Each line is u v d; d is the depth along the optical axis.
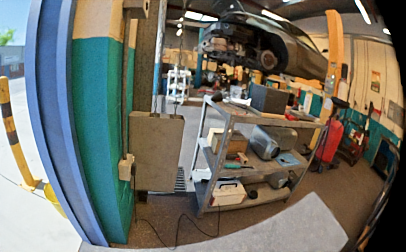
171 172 0.833
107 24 0.347
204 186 1.162
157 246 0.734
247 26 1.803
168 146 0.776
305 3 2.563
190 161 1.727
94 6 0.326
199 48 2.866
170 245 0.746
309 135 2.647
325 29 2.456
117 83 0.500
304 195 0.990
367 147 0.934
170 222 0.935
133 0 0.393
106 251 0.641
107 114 0.436
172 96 4.401
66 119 0.384
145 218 0.955
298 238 0.557
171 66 5.811
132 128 0.745
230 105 0.905
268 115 0.713
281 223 0.773
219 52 2.379
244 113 0.753
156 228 0.876
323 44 2.792
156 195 1.196
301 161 0.865
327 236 0.379
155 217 0.972
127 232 0.764
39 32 0.297
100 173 0.506
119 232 0.658
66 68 0.341
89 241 0.636
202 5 6.594
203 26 4.359
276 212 0.903
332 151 1.135
